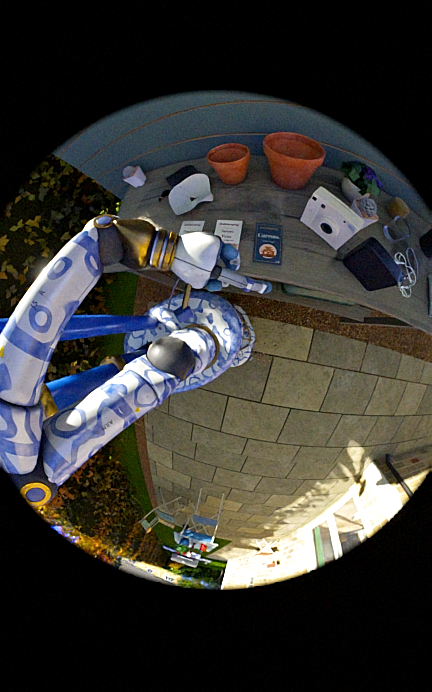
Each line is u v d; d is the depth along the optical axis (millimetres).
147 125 152
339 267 303
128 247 149
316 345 1124
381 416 980
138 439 1782
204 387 1401
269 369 1245
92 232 112
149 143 235
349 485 1115
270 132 179
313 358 1142
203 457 1537
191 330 420
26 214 335
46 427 94
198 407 1447
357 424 1070
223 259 224
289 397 1227
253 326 1232
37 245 555
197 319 491
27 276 564
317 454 1210
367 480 904
